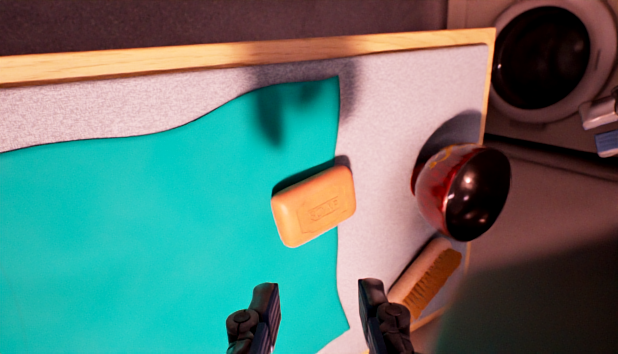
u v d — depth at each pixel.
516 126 1.297
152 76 0.260
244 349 0.134
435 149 0.438
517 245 0.773
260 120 0.307
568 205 0.932
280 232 0.333
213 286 0.337
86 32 0.907
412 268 0.469
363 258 0.433
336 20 1.247
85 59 0.245
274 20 1.138
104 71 0.253
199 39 1.045
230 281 0.345
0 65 0.224
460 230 0.419
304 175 0.350
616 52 1.015
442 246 0.470
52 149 0.240
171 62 0.272
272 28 1.143
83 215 0.262
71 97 0.238
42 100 0.231
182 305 0.326
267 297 0.167
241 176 0.317
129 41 0.959
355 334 0.471
